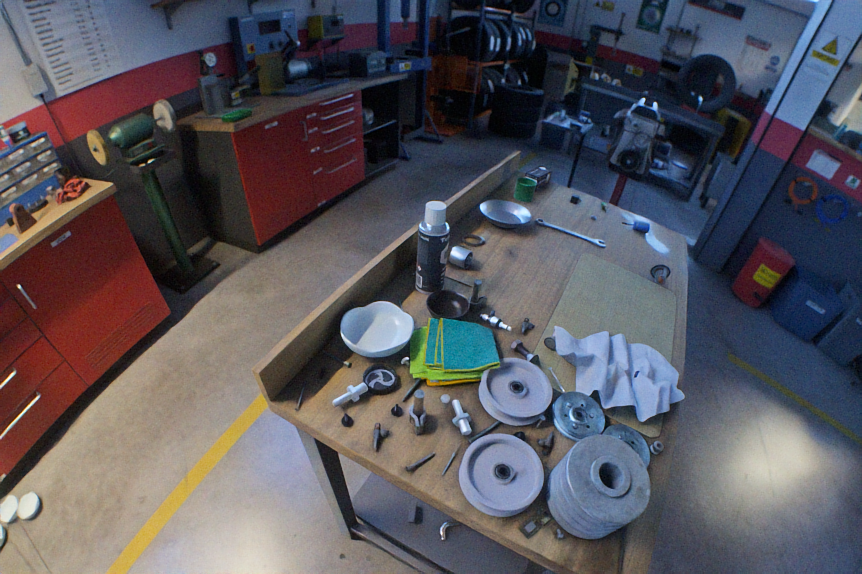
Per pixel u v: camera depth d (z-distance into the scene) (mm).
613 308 816
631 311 814
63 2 919
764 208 1980
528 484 558
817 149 1472
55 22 949
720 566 1266
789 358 1993
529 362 672
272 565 1306
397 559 1333
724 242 2313
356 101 2251
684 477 1504
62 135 1310
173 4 1265
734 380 1846
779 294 2190
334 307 695
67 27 1003
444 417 643
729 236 2255
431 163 3301
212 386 1753
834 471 1491
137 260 1582
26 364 1272
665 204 3194
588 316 794
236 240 2383
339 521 1216
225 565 1295
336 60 2545
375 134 3009
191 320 2021
